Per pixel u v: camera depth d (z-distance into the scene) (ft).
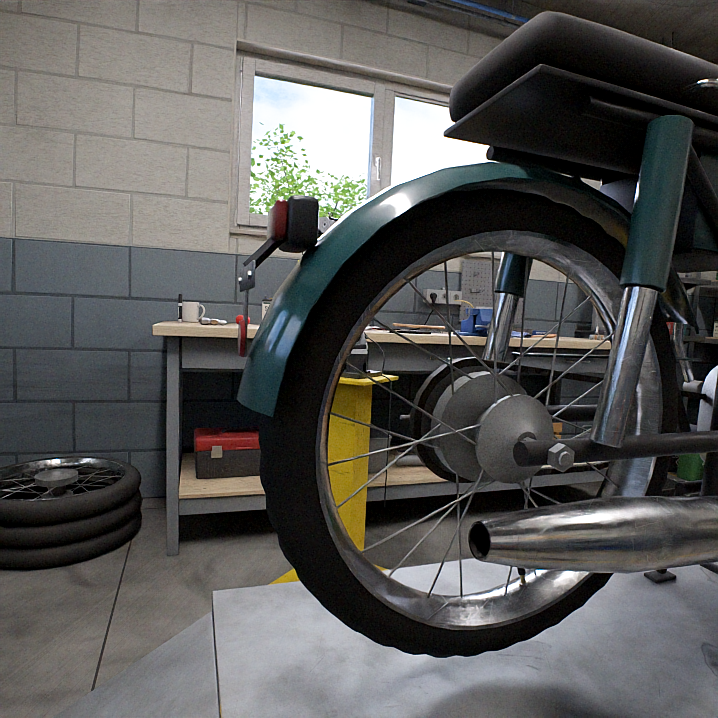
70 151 7.132
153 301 7.732
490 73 1.974
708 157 2.094
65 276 7.292
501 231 1.984
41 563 5.551
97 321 7.501
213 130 7.738
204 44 7.555
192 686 2.206
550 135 2.275
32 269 7.139
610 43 1.757
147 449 7.935
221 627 2.546
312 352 1.787
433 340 6.803
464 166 1.905
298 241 1.731
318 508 1.859
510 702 2.107
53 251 7.205
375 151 8.826
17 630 4.498
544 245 2.095
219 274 8.004
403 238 1.855
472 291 9.414
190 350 5.978
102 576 5.570
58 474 6.410
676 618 2.768
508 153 2.421
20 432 7.310
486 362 2.436
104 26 7.084
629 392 1.813
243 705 2.026
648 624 2.708
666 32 9.799
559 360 7.753
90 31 7.031
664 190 1.778
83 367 7.504
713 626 2.689
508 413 2.047
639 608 2.870
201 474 6.730
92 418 7.620
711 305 11.679
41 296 7.218
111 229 7.424
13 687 3.792
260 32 7.794
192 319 7.545
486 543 1.623
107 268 7.467
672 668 2.337
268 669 2.254
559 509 1.653
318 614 2.711
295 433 1.795
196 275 7.892
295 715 1.989
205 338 6.019
